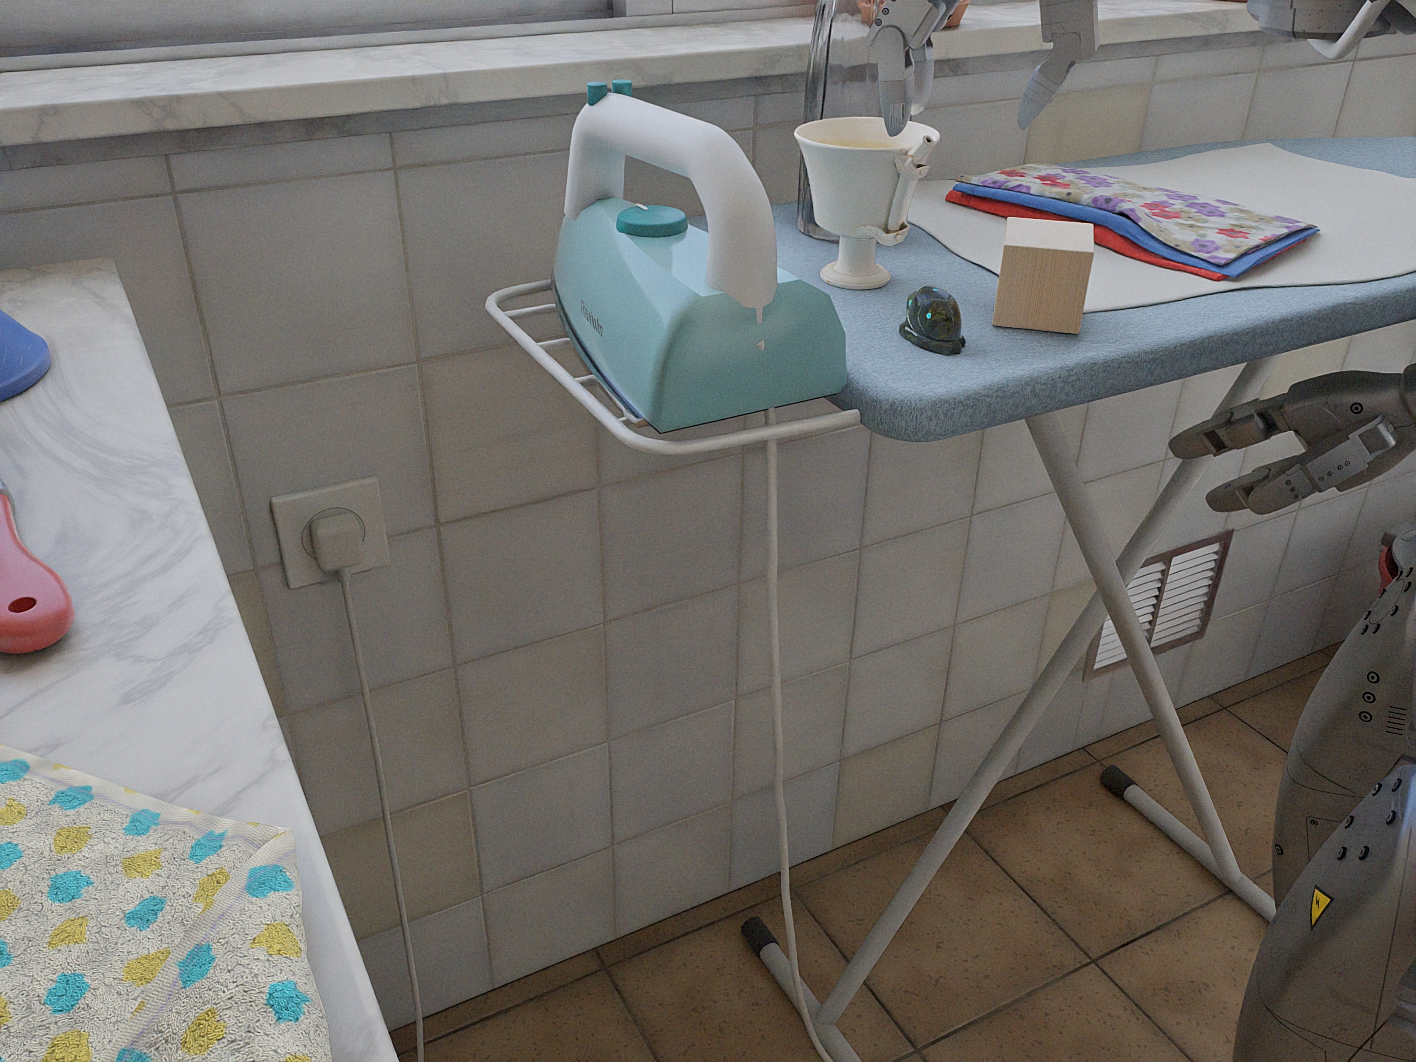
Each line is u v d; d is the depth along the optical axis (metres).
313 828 0.334
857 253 0.770
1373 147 1.122
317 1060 0.253
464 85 0.807
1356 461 0.841
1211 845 1.383
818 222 0.762
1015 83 1.088
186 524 0.471
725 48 0.888
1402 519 1.815
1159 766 1.652
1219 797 1.601
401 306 0.911
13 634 0.389
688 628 1.212
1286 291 0.778
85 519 0.474
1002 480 1.335
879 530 1.278
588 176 0.730
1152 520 1.131
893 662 1.394
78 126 0.712
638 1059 1.255
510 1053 1.260
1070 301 0.699
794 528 1.217
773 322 0.613
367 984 0.290
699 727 1.288
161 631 0.410
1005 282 0.702
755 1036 1.281
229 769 0.352
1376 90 1.328
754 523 1.188
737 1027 1.290
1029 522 1.392
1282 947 0.663
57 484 0.498
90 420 0.550
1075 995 1.330
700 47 0.891
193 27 0.860
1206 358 0.721
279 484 0.931
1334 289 0.783
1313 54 1.254
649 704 1.236
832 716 1.387
